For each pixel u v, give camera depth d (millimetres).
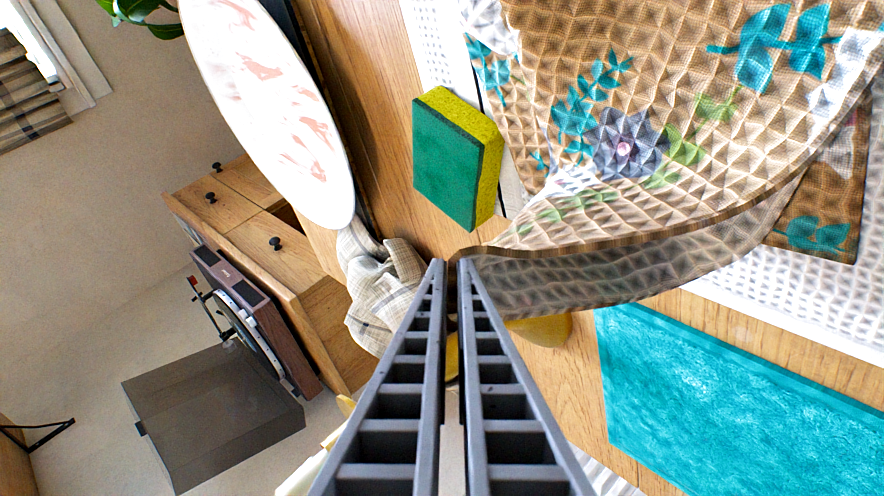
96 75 1925
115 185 2090
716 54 195
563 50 230
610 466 478
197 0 510
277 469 1459
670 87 211
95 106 1966
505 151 334
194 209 1796
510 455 94
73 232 2047
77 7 1842
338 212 546
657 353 334
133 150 2092
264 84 534
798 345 259
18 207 1911
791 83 181
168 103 2120
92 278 2141
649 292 246
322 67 452
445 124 321
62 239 2031
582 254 253
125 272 2215
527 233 205
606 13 219
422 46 335
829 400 258
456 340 384
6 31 1635
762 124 188
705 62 198
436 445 95
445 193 366
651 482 440
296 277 1370
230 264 1479
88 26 1878
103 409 1794
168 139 2162
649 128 223
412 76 365
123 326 2128
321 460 335
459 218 372
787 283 241
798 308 244
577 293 229
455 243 455
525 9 225
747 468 333
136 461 1593
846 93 168
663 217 190
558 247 182
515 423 94
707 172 201
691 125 210
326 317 1387
